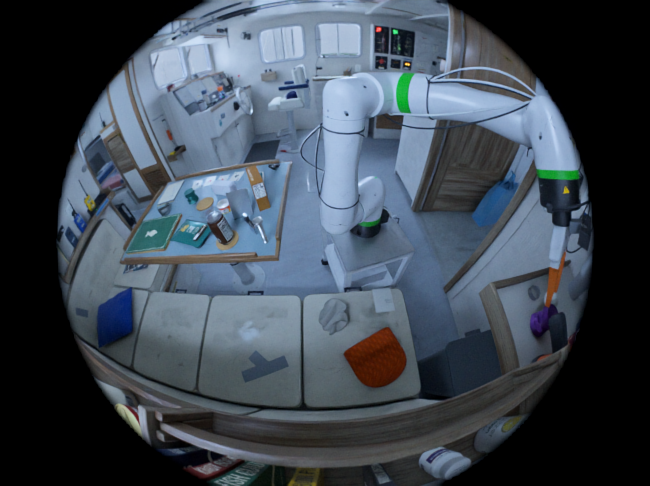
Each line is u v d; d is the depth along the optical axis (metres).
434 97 0.350
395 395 0.578
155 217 0.839
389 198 1.917
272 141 2.918
